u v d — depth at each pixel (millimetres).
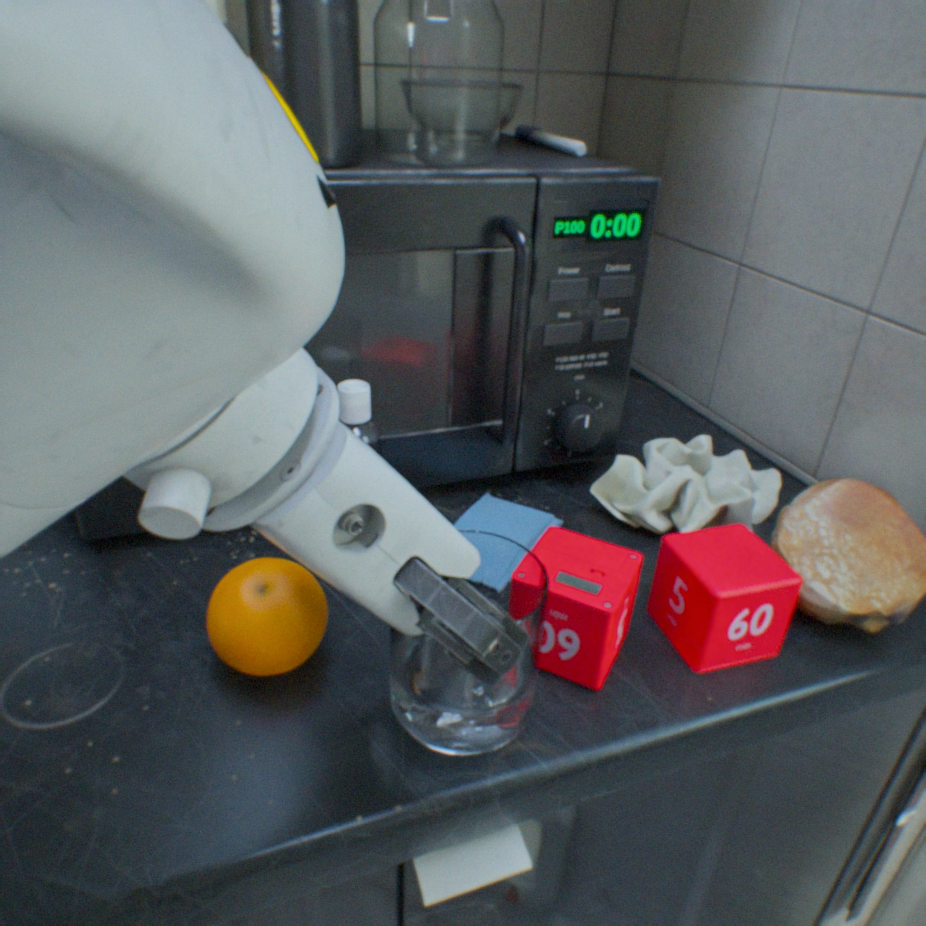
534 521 585
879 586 469
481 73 814
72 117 69
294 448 256
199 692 425
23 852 338
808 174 613
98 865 334
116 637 462
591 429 617
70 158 74
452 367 563
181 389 128
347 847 355
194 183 86
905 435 562
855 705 476
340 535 269
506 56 815
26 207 103
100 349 114
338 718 413
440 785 378
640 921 567
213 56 94
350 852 358
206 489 231
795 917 688
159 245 106
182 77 82
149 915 327
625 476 599
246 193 97
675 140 766
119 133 74
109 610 483
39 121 67
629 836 494
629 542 576
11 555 530
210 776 377
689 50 726
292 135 123
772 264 664
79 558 530
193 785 372
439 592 278
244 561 535
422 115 813
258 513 249
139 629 469
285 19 448
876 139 550
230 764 384
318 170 136
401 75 786
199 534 562
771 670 459
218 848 343
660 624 488
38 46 64
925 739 607
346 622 482
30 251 105
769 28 630
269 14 449
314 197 123
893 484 578
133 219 103
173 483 223
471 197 503
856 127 564
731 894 606
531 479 655
